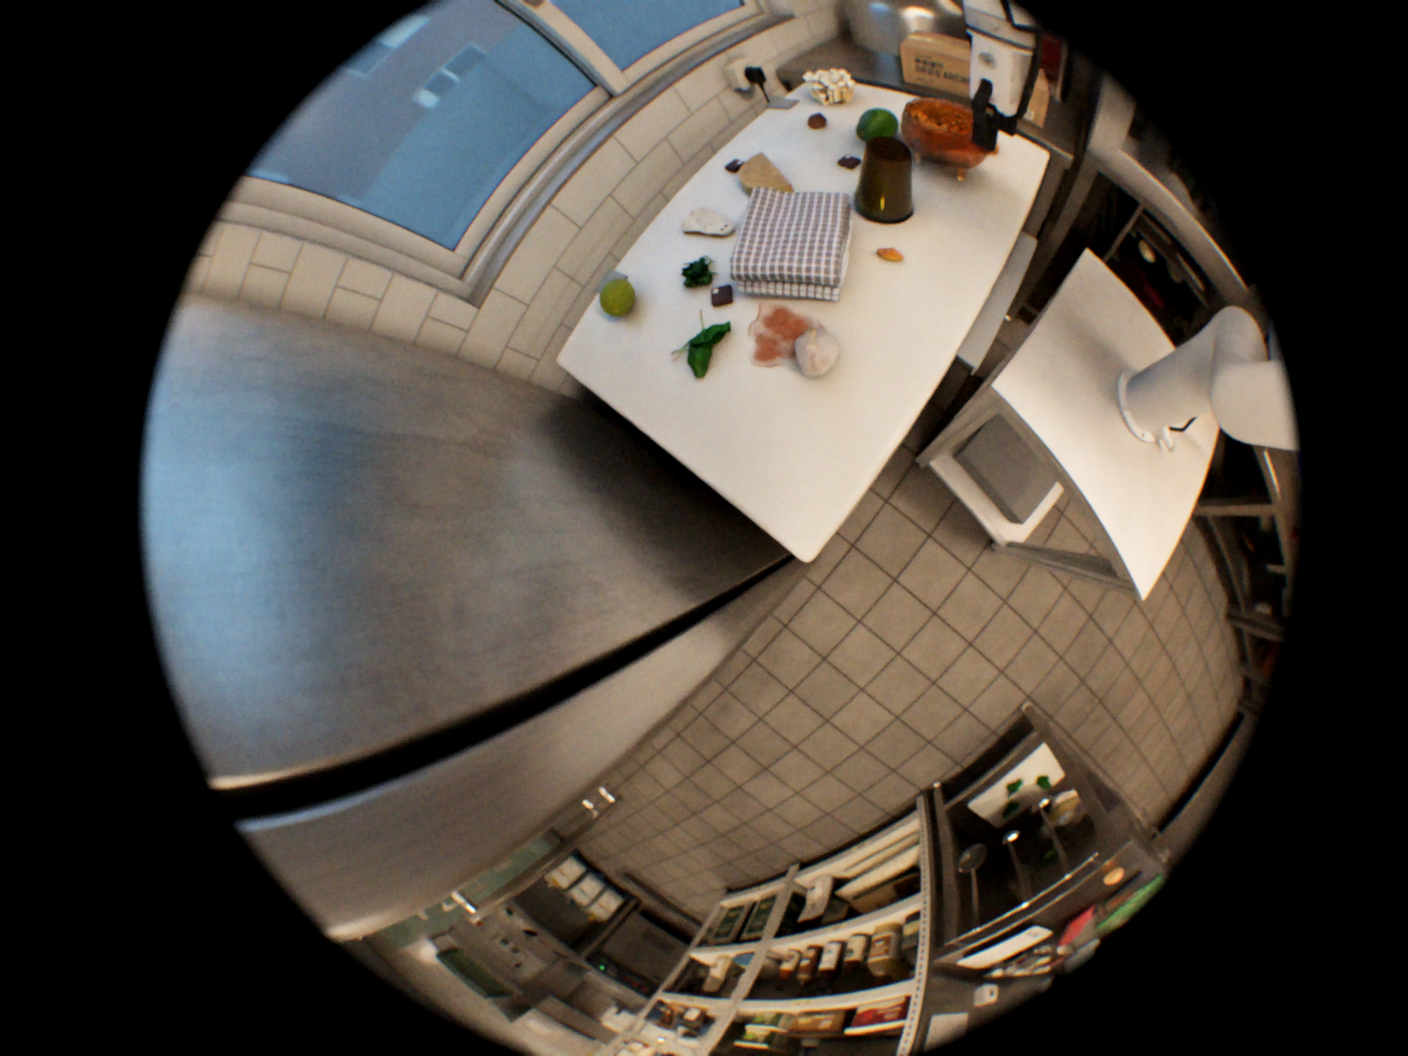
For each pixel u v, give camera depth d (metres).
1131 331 0.253
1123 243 0.296
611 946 1.039
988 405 0.440
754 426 0.443
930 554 1.083
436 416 0.307
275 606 0.064
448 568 0.178
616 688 0.194
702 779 1.398
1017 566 0.949
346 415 0.189
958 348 0.349
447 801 0.075
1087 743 0.701
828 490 0.407
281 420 0.117
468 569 0.190
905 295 0.365
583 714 0.162
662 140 0.484
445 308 0.448
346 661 0.085
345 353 0.243
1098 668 0.746
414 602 0.140
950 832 0.695
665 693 0.216
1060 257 0.688
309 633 0.075
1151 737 0.484
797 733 1.239
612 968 0.831
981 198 0.301
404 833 0.050
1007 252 0.301
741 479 0.449
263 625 0.052
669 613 0.304
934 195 0.332
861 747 1.134
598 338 0.554
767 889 1.104
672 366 0.493
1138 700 0.596
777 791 1.255
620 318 0.536
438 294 0.418
